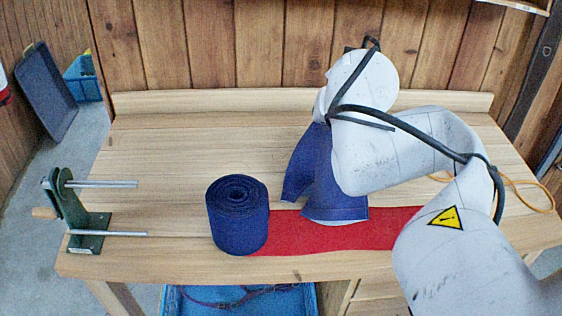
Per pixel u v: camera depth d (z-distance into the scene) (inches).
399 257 9.39
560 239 27.13
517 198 31.09
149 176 32.18
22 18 74.58
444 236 8.38
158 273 24.60
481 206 9.39
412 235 9.16
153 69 37.14
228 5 33.23
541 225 28.32
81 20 111.51
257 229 24.69
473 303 6.62
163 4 32.53
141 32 34.22
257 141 36.58
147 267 24.91
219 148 35.64
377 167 13.49
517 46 37.26
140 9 32.59
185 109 39.84
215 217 23.71
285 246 26.96
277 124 38.91
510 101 42.80
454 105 41.73
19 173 78.12
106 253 25.50
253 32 35.32
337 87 13.94
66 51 102.69
